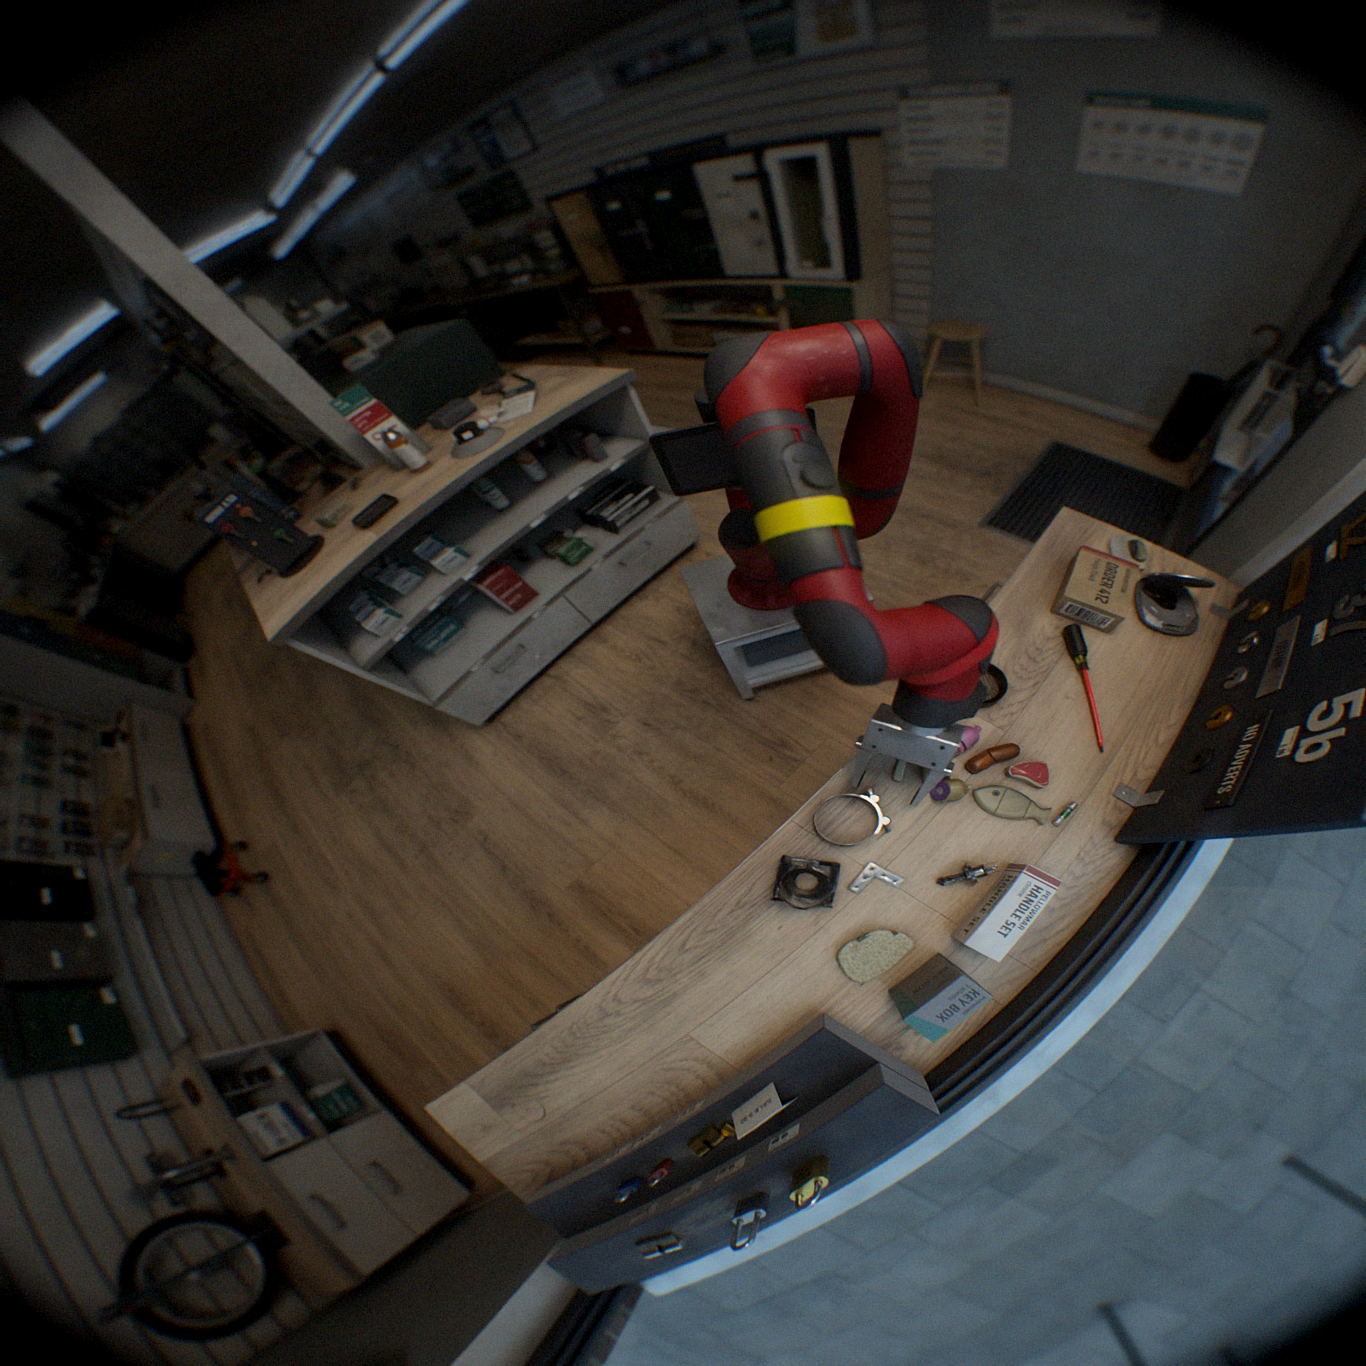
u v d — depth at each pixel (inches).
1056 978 19.06
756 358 15.49
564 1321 9.72
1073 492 61.60
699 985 25.50
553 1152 21.28
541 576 60.61
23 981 25.83
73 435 131.77
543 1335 8.65
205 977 51.31
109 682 76.41
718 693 61.82
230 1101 34.52
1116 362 55.62
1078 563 28.38
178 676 101.01
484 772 65.27
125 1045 29.49
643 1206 16.39
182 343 36.79
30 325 35.60
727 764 57.39
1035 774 25.38
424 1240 27.00
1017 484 64.83
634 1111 22.10
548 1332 8.90
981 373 76.62
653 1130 20.62
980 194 39.63
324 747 76.27
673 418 94.30
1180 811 18.32
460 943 54.70
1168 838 18.00
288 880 65.90
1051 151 26.78
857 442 22.11
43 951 30.87
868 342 14.66
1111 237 35.30
